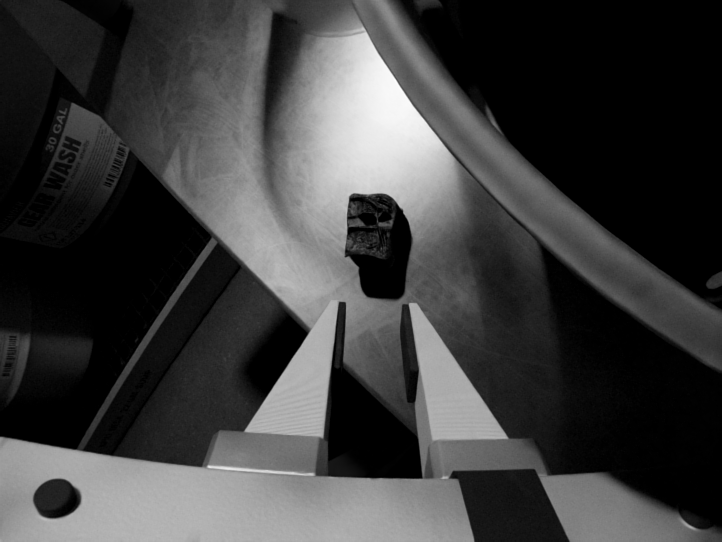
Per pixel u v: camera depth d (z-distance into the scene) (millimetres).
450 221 211
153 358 1231
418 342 121
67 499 54
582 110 196
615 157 186
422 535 58
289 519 59
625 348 184
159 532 54
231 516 58
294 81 242
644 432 178
